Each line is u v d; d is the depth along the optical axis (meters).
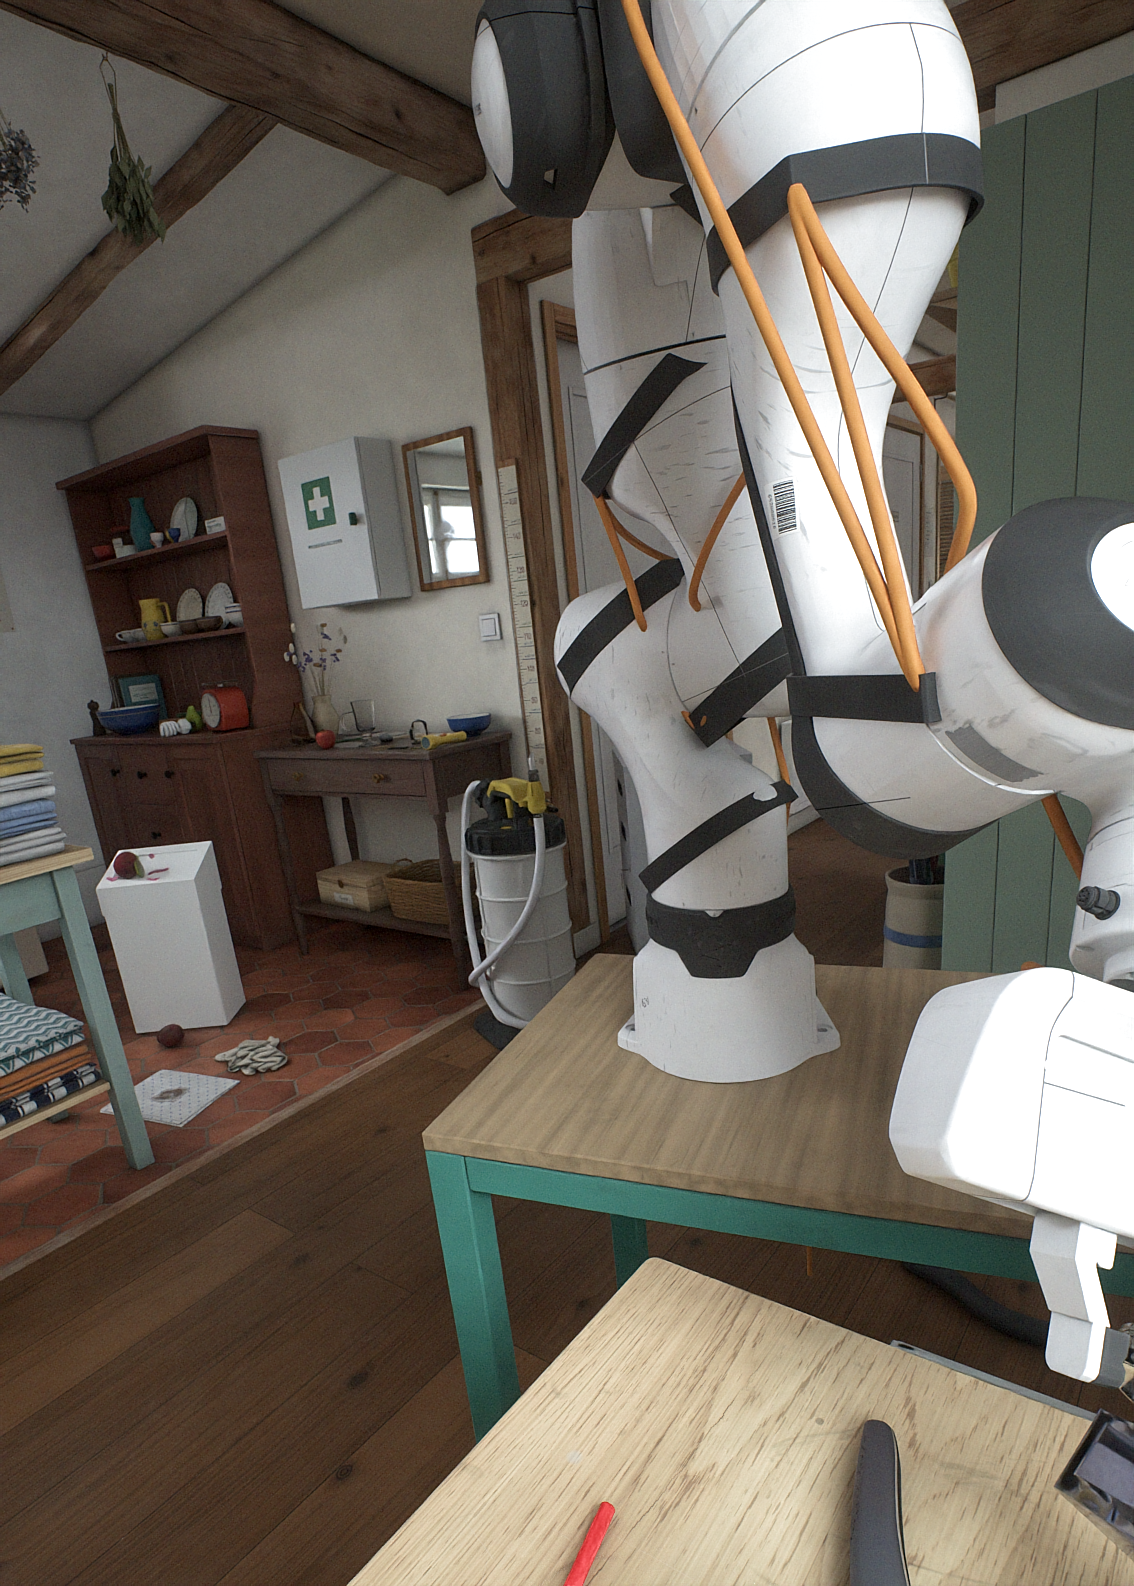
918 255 0.358
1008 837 1.735
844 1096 0.681
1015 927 1.778
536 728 2.963
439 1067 2.500
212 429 3.177
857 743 0.380
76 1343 1.601
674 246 0.524
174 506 3.725
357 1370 1.483
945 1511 0.397
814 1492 0.412
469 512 2.853
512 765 3.094
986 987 0.295
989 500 1.582
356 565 3.025
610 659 0.673
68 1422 1.431
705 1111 0.681
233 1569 1.171
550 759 2.978
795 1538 0.393
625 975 0.952
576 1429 0.459
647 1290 0.550
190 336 3.388
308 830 3.713
